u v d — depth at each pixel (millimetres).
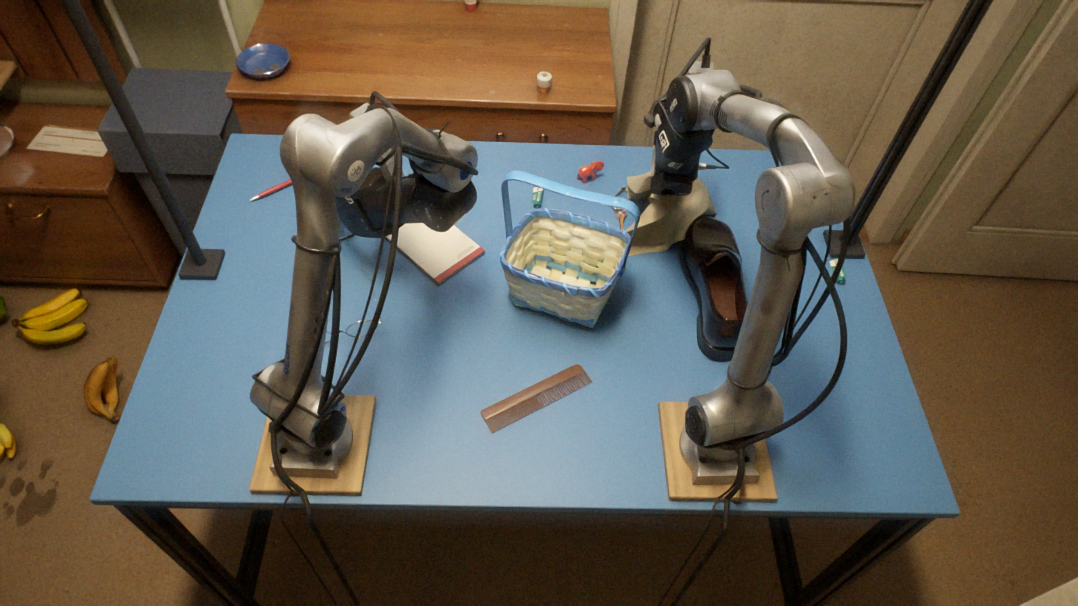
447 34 1667
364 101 1530
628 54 1860
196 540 1212
